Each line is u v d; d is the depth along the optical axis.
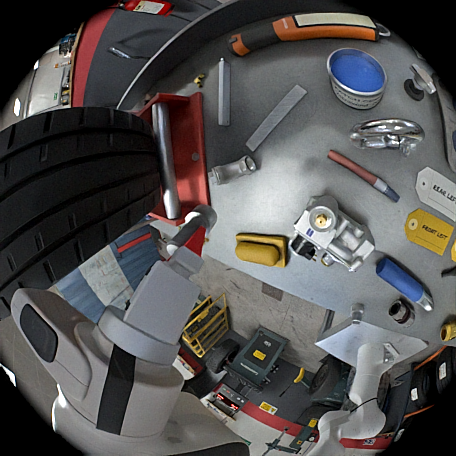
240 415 1.391
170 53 0.176
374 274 0.200
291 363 2.188
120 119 0.126
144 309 0.070
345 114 0.136
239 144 0.272
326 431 0.139
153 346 0.066
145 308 0.071
